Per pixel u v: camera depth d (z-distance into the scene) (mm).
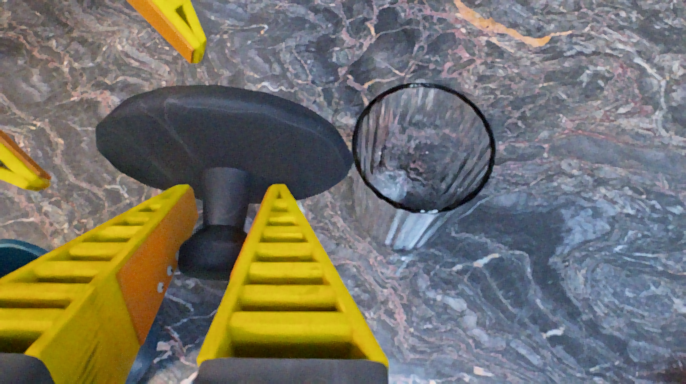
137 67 339
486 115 319
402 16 349
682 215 292
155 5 125
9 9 360
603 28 342
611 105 320
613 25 342
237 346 83
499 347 268
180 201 133
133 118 110
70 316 82
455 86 327
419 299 279
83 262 100
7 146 111
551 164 306
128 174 145
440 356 268
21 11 359
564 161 307
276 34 346
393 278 283
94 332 89
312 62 337
